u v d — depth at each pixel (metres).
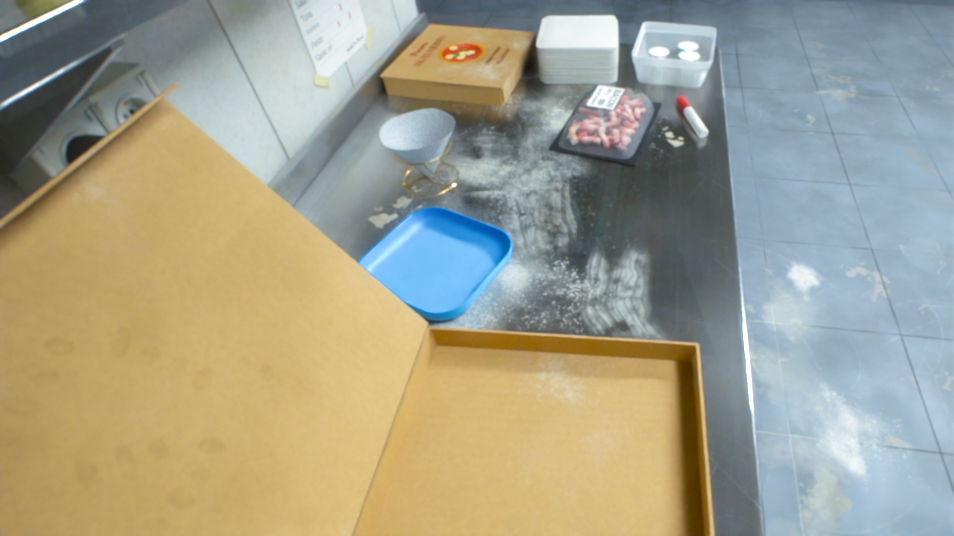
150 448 0.351
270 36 0.815
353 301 0.534
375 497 0.499
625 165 0.902
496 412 0.583
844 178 2.303
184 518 0.357
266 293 0.454
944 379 1.611
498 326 0.669
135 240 0.377
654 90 1.078
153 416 0.358
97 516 0.319
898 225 2.091
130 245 0.373
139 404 0.353
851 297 1.839
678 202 0.833
